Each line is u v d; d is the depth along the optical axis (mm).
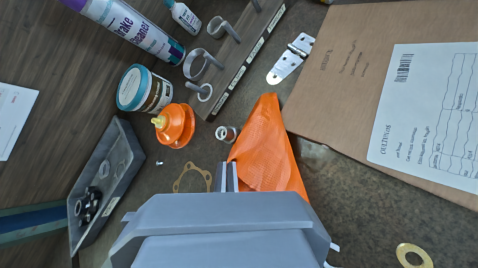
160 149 379
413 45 177
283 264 64
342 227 178
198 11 423
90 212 446
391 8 196
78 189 509
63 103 391
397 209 159
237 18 340
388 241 158
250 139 171
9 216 1744
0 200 422
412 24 182
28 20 291
